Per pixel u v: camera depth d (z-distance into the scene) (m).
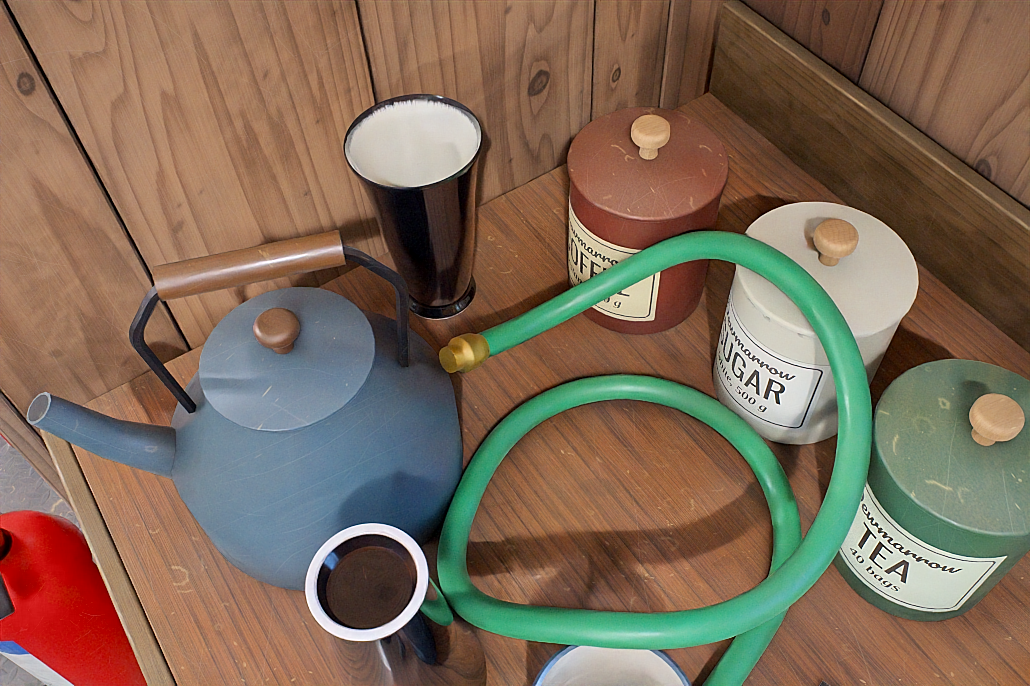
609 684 0.524
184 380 0.683
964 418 0.492
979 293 0.680
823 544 0.478
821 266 0.554
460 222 0.629
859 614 0.566
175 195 0.666
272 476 0.523
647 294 0.650
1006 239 0.637
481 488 0.608
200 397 0.546
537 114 0.820
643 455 0.634
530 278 0.726
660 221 0.590
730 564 0.587
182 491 0.559
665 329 0.688
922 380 0.510
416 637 0.443
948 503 0.469
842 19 0.691
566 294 0.625
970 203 0.648
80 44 0.556
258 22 0.611
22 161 0.586
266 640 0.571
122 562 0.605
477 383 0.672
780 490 0.596
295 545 0.536
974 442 0.483
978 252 0.663
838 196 0.759
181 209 0.677
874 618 0.564
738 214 0.755
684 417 0.649
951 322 0.687
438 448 0.566
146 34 0.575
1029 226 0.618
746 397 0.615
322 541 0.536
